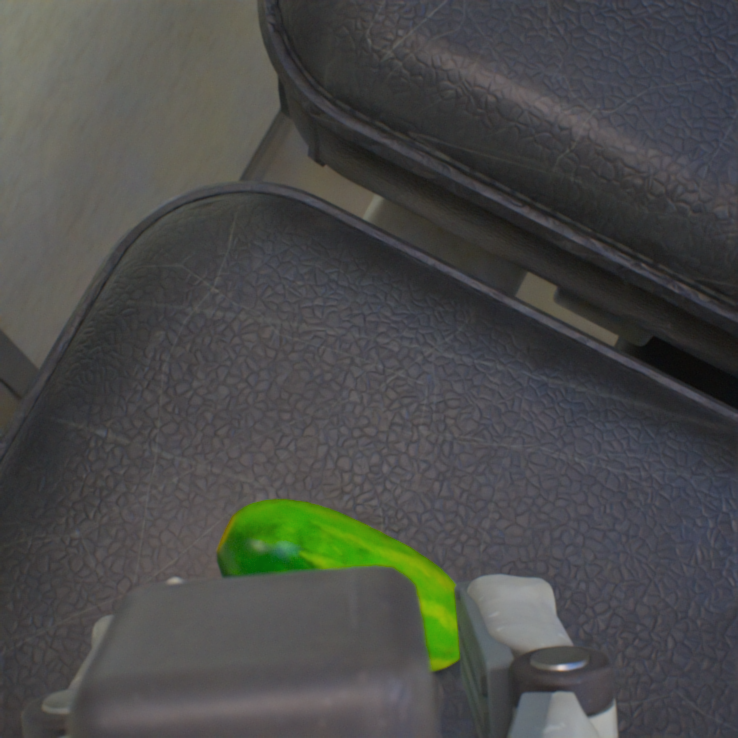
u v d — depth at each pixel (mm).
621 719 273
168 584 117
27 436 287
